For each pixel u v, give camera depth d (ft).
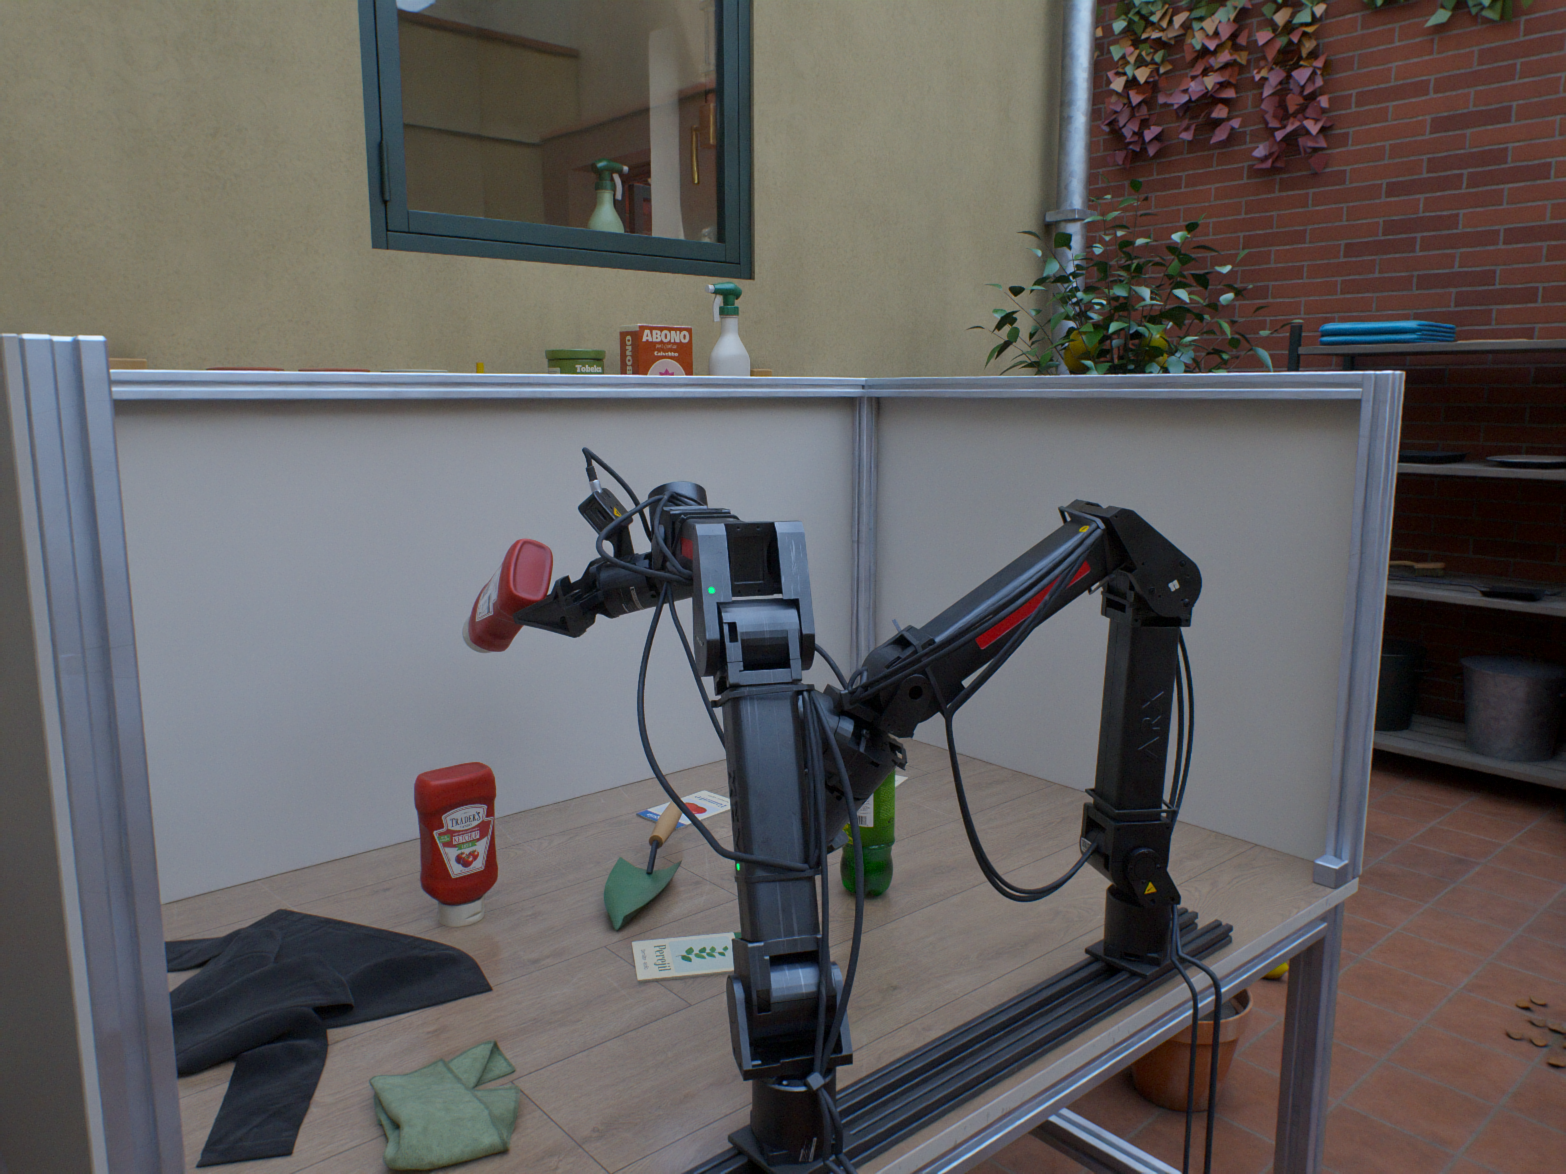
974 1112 3.015
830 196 8.134
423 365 6.308
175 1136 1.703
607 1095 3.082
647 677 5.518
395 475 4.594
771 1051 2.740
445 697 4.853
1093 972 3.618
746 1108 3.027
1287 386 4.408
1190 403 4.801
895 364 8.784
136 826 1.616
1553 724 11.925
